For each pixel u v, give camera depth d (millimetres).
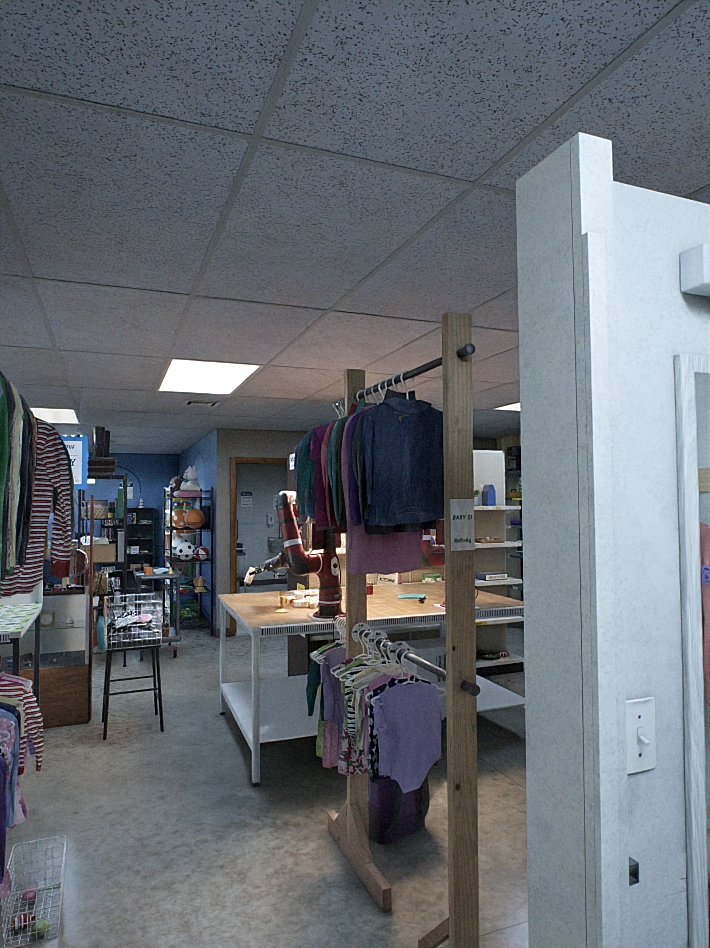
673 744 1020
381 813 2859
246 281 2456
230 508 7345
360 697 2408
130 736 4185
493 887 2522
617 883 839
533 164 1608
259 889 2520
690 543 1031
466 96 1332
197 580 7541
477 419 6714
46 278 2401
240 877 2601
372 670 2501
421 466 2318
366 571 2430
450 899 1904
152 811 3164
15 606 3996
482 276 2417
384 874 2617
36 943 2206
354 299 2689
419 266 2311
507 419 6713
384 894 2374
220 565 7289
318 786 3437
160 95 1323
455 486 1945
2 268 2292
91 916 2354
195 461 9137
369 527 2299
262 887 2533
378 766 2237
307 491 2894
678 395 1044
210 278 2420
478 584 5574
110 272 2345
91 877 2602
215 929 2281
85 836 2925
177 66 1234
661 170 1637
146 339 3317
